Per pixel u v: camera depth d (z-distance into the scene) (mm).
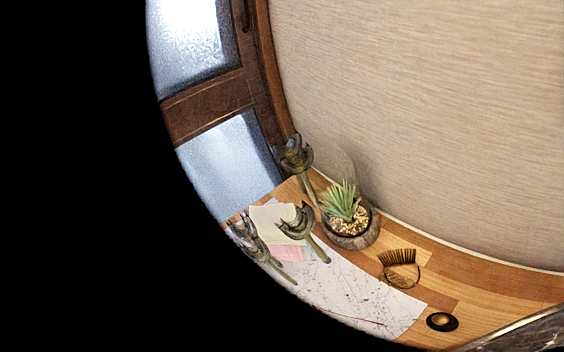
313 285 204
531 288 301
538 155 290
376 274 299
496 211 336
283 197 405
